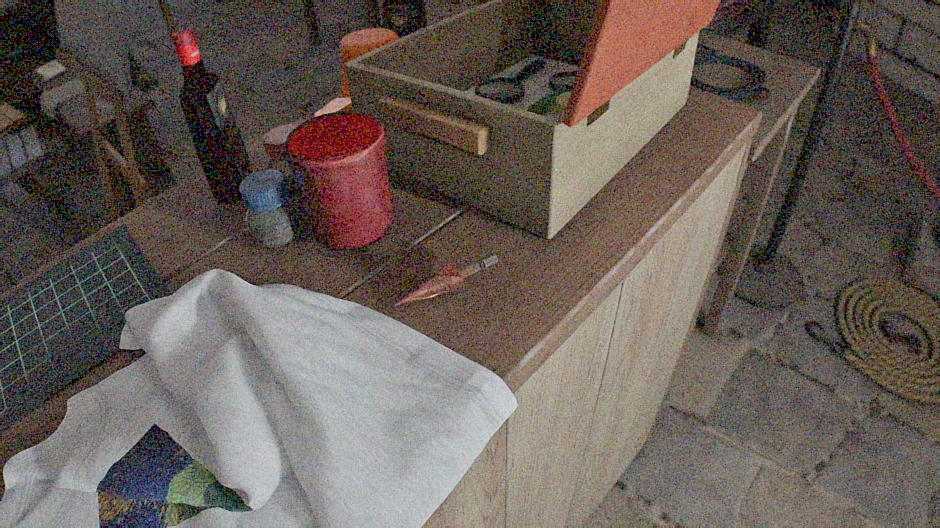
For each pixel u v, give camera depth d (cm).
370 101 51.4
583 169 46.8
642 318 59.6
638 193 51.8
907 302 149.1
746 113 64.1
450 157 48.9
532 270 44.6
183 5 455.2
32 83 258.2
